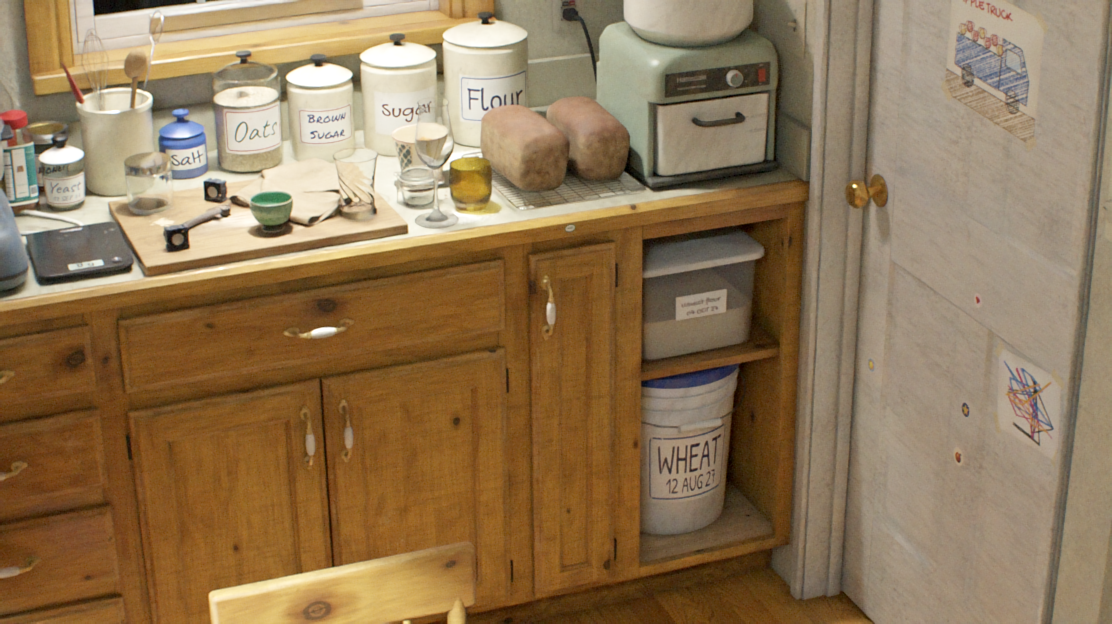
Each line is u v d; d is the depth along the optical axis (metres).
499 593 3.945
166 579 3.651
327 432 3.672
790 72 3.873
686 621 4.118
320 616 2.463
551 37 4.240
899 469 3.899
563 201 3.757
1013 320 3.424
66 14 3.812
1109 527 3.089
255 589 2.418
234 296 3.516
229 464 3.622
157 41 3.793
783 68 3.898
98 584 3.624
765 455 4.212
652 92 3.727
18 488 3.470
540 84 4.250
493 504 3.861
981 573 3.660
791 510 4.176
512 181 3.749
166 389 3.532
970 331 3.563
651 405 4.057
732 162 3.848
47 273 3.408
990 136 3.401
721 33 3.741
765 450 4.208
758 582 4.255
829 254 3.881
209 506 3.638
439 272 3.637
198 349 3.505
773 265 4.037
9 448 3.435
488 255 3.678
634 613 4.147
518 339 3.768
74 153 3.704
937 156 3.585
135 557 3.632
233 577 3.713
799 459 4.071
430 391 3.715
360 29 4.066
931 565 3.841
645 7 3.740
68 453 3.482
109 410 3.504
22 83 3.841
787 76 3.888
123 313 3.447
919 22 3.567
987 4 3.340
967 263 3.537
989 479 3.586
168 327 3.467
